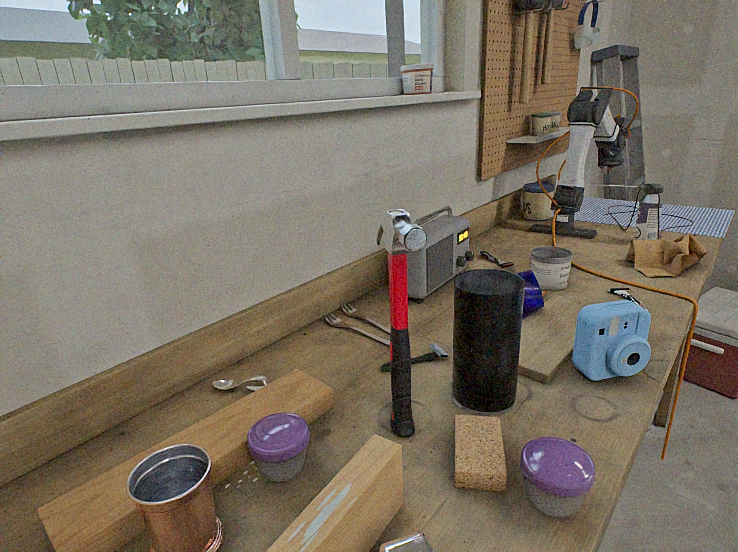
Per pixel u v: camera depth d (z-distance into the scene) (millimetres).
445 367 837
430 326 985
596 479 585
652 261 1216
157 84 757
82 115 684
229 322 856
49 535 505
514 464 615
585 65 2123
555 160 2068
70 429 677
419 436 674
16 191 592
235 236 858
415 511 554
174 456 530
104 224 680
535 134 1666
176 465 533
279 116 880
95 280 686
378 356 883
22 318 624
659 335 903
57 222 634
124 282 719
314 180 981
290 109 853
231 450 613
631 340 734
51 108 653
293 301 971
